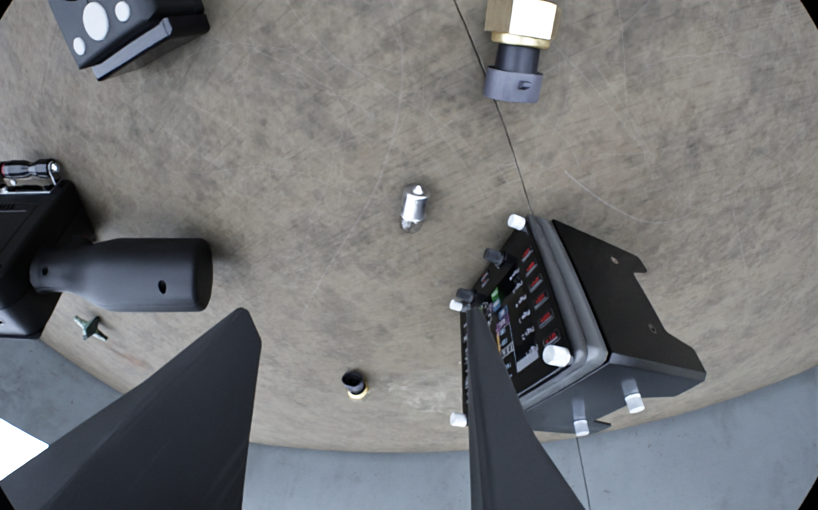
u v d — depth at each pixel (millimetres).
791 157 115
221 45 121
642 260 188
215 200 188
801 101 93
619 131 132
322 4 109
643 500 363
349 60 125
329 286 238
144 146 161
